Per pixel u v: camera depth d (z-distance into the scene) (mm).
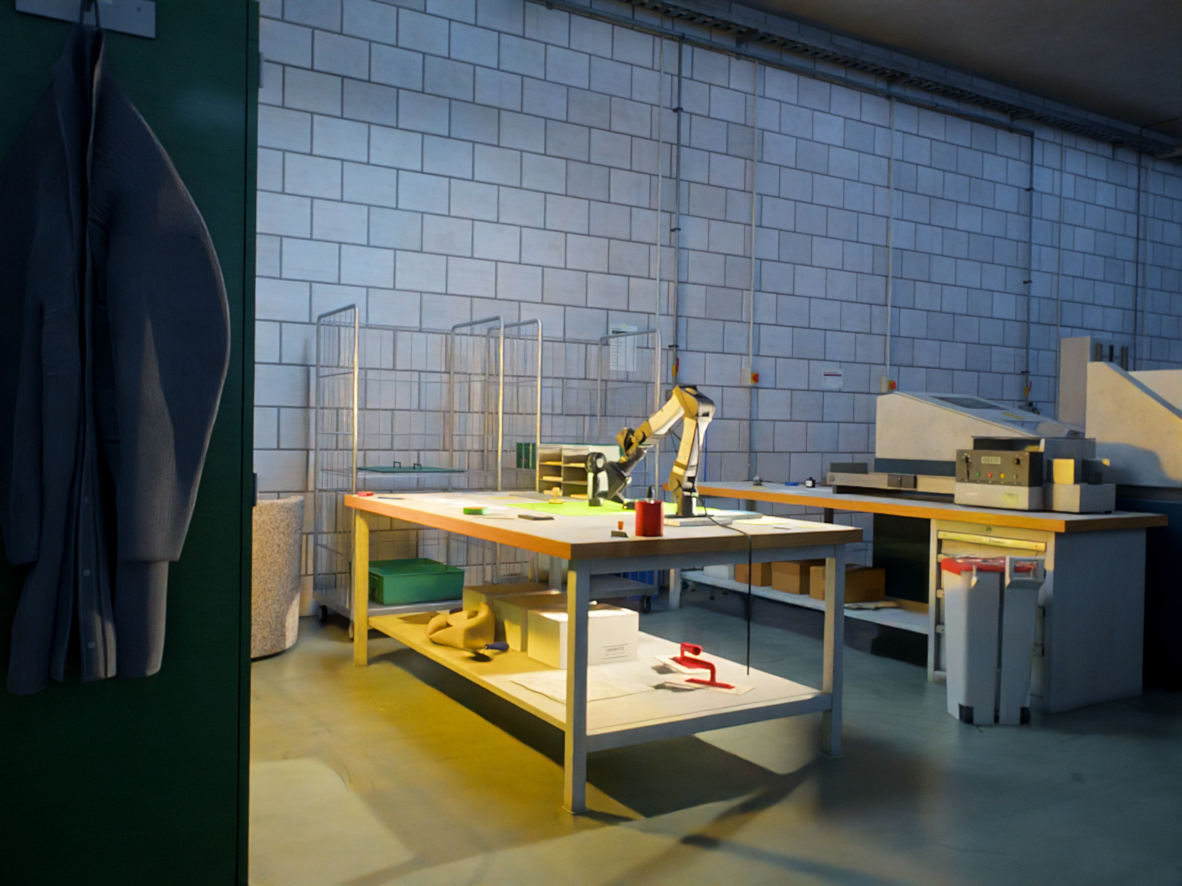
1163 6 6816
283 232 5322
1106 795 2926
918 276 7901
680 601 6152
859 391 7588
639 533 2847
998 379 8442
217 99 1698
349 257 5512
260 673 4185
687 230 6711
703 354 6805
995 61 7865
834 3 6861
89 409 1510
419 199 5717
